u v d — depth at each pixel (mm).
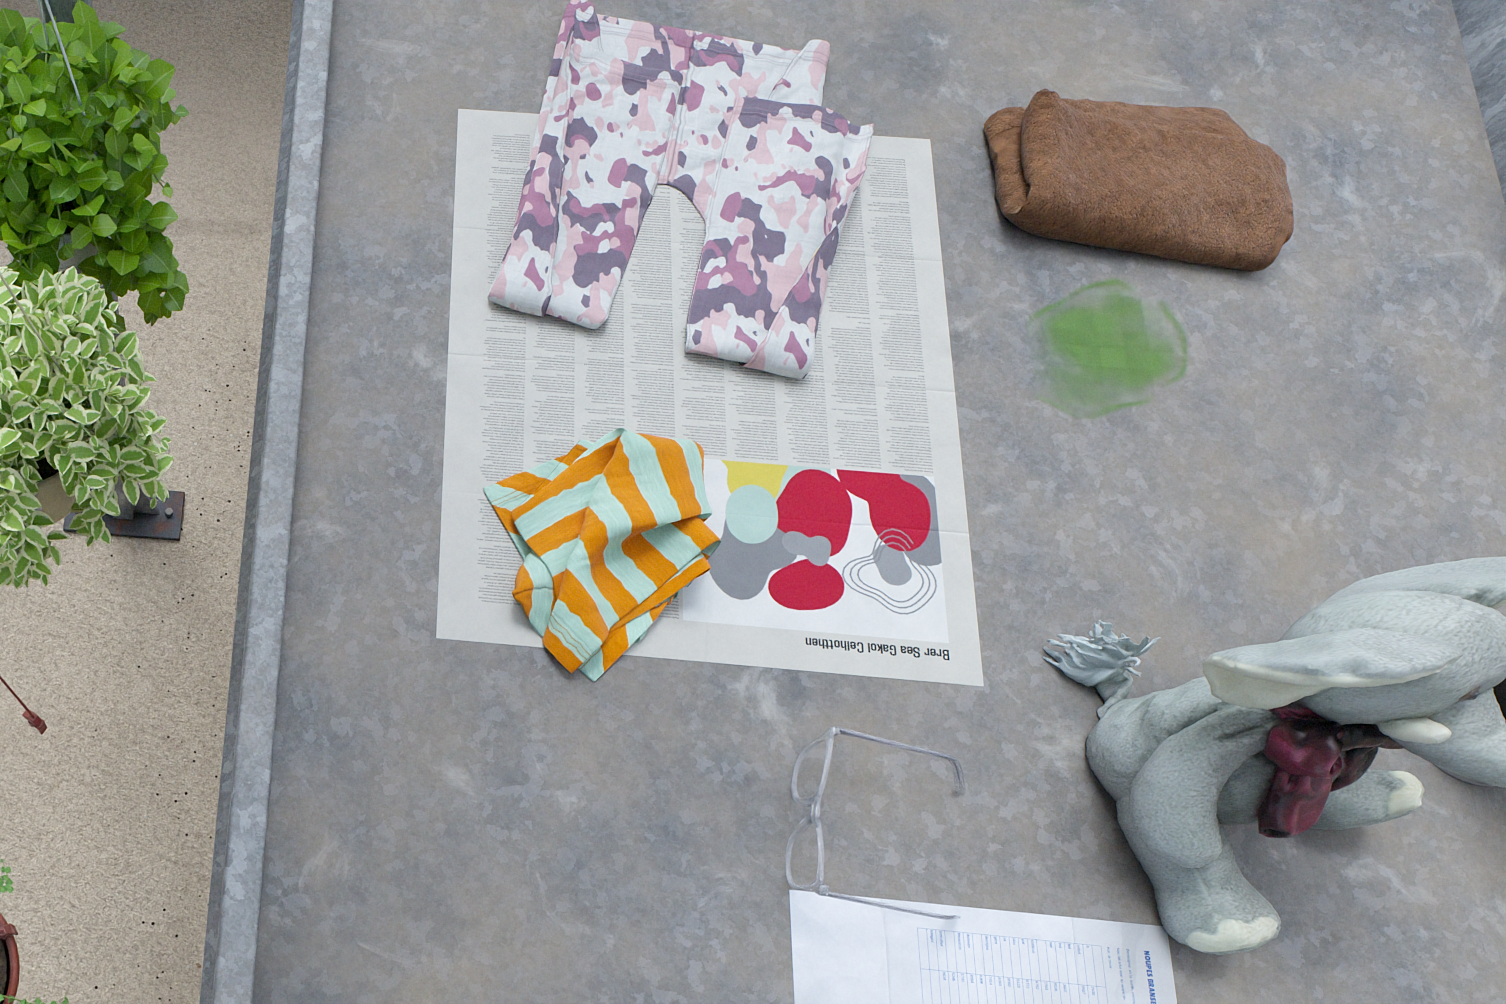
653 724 701
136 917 1393
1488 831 671
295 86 825
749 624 717
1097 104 792
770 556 729
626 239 791
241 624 774
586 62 832
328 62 808
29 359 658
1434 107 814
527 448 755
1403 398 751
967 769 688
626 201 798
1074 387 758
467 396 766
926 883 670
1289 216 760
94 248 787
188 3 1788
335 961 665
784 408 759
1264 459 741
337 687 712
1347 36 833
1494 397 749
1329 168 802
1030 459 745
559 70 832
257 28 1771
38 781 1444
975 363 765
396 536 739
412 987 660
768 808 684
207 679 1477
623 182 803
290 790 694
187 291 795
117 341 697
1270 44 833
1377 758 685
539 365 772
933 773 688
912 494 739
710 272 783
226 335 1619
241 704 676
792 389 762
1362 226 788
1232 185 762
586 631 692
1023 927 661
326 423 764
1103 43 836
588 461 726
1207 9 843
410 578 731
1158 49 834
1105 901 665
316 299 791
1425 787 679
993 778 686
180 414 1586
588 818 685
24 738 1460
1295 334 766
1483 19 816
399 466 753
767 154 806
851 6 851
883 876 672
